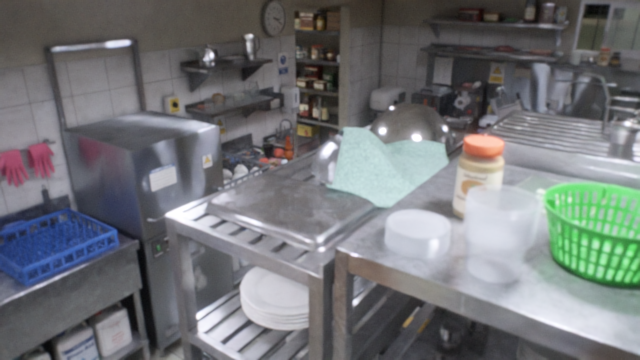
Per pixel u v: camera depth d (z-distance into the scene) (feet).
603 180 4.086
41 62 8.983
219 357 4.316
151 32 10.750
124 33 10.224
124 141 8.742
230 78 13.031
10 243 8.726
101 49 9.883
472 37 17.303
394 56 19.284
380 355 7.516
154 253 9.084
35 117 9.101
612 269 2.754
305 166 5.287
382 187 4.671
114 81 10.266
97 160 8.953
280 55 14.506
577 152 4.501
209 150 9.705
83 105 9.820
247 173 11.580
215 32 12.263
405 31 18.696
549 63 5.069
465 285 2.615
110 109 10.330
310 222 3.798
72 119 9.695
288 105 14.845
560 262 2.797
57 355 8.569
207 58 11.396
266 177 4.701
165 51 11.151
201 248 10.122
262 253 3.531
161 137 8.983
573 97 15.976
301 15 19.689
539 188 3.758
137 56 10.488
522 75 16.681
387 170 4.745
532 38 16.179
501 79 17.127
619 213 3.459
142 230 8.785
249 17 13.130
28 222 8.911
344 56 17.794
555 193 3.001
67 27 9.232
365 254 2.917
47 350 9.389
